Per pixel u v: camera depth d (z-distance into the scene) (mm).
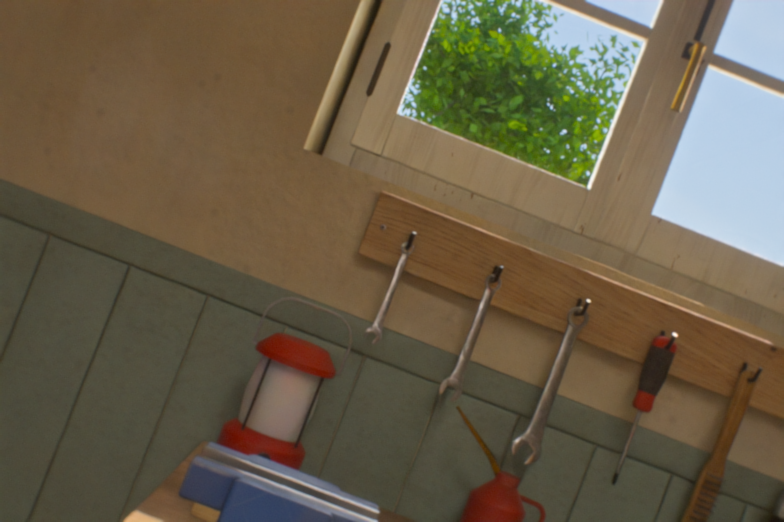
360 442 1385
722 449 1347
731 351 1388
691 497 1351
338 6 1396
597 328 1380
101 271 1371
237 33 1390
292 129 1392
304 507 723
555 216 1558
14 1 1376
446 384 1334
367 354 1386
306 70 1394
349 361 1384
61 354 1369
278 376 1237
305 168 1392
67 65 1379
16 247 1367
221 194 1386
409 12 1550
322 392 1383
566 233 1589
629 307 1382
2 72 1376
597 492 1398
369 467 1385
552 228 1588
